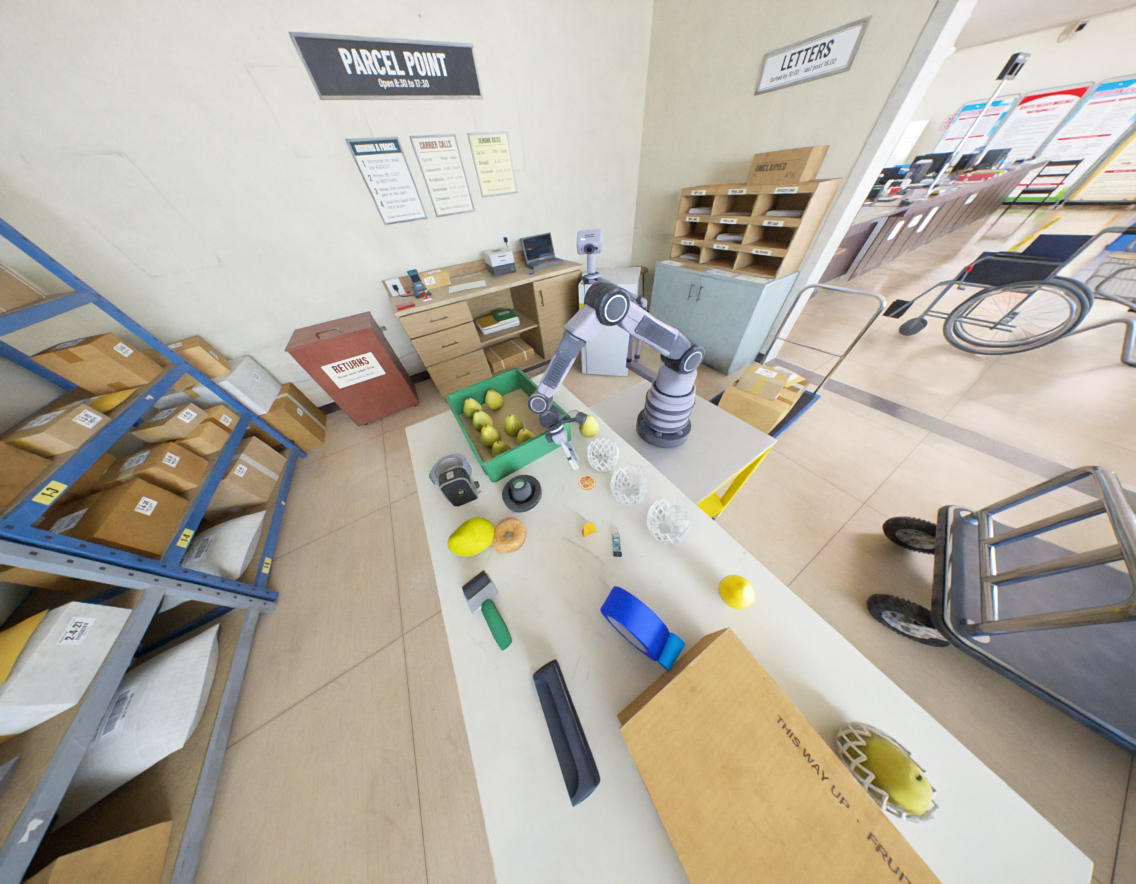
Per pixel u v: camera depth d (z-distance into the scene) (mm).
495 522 687
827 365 2356
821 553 1273
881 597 1023
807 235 1748
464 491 699
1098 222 4711
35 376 1245
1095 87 5123
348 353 1921
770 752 314
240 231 1643
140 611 886
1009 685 922
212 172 1479
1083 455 1520
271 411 1876
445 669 1086
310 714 1025
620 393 1221
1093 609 622
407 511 1646
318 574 1413
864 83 1406
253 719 1029
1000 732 853
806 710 411
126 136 1305
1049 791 771
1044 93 5501
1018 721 865
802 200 1768
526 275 2174
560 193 2441
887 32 1295
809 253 1868
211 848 826
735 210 2111
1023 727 856
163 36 1220
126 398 1172
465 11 1604
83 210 1355
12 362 1198
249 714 1040
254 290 1813
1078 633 803
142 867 709
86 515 952
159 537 1044
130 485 1045
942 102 6503
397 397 2293
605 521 663
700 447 950
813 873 259
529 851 345
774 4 1545
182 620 1193
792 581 1201
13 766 626
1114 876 677
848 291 1494
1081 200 5620
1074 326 1883
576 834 351
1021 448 1587
